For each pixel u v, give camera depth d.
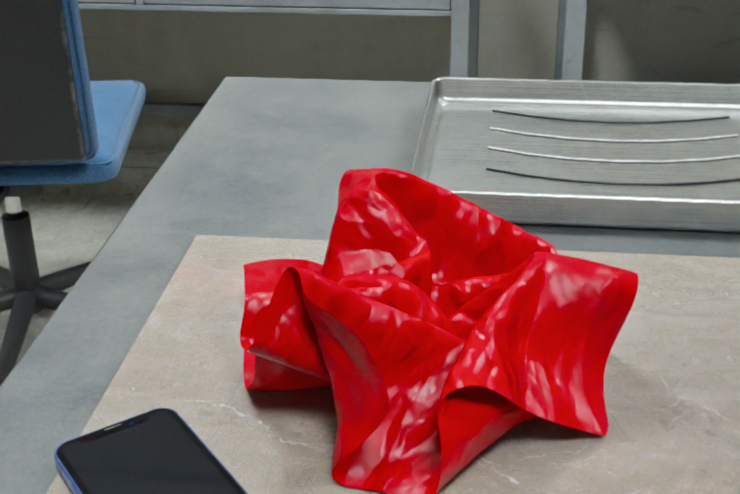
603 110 0.995
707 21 2.877
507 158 0.905
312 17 2.996
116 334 0.687
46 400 0.628
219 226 0.815
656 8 2.878
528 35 2.947
